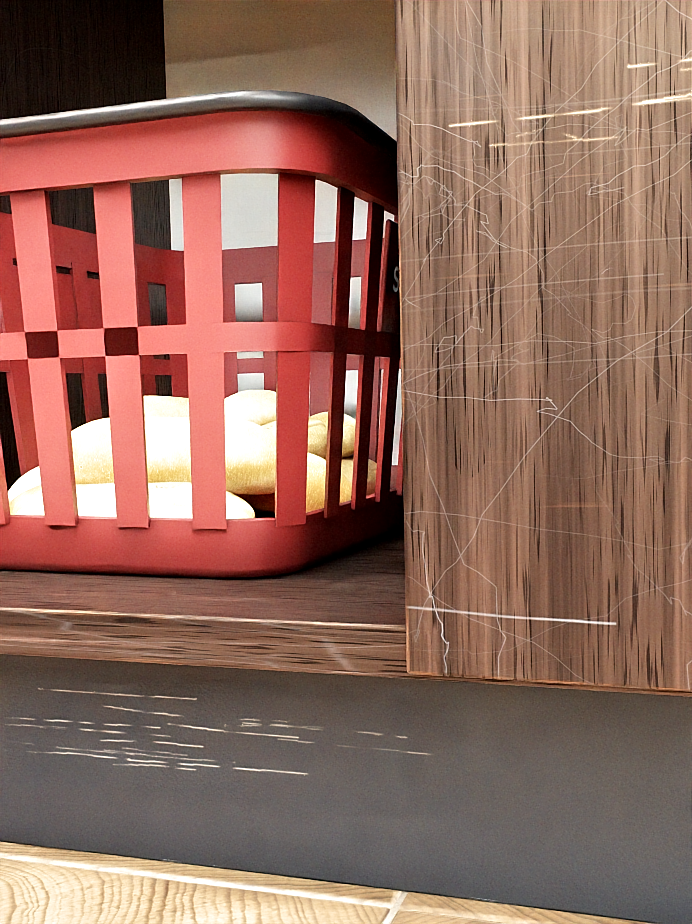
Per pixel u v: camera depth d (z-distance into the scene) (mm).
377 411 831
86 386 756
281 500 479
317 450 690
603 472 339
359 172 487
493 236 345
